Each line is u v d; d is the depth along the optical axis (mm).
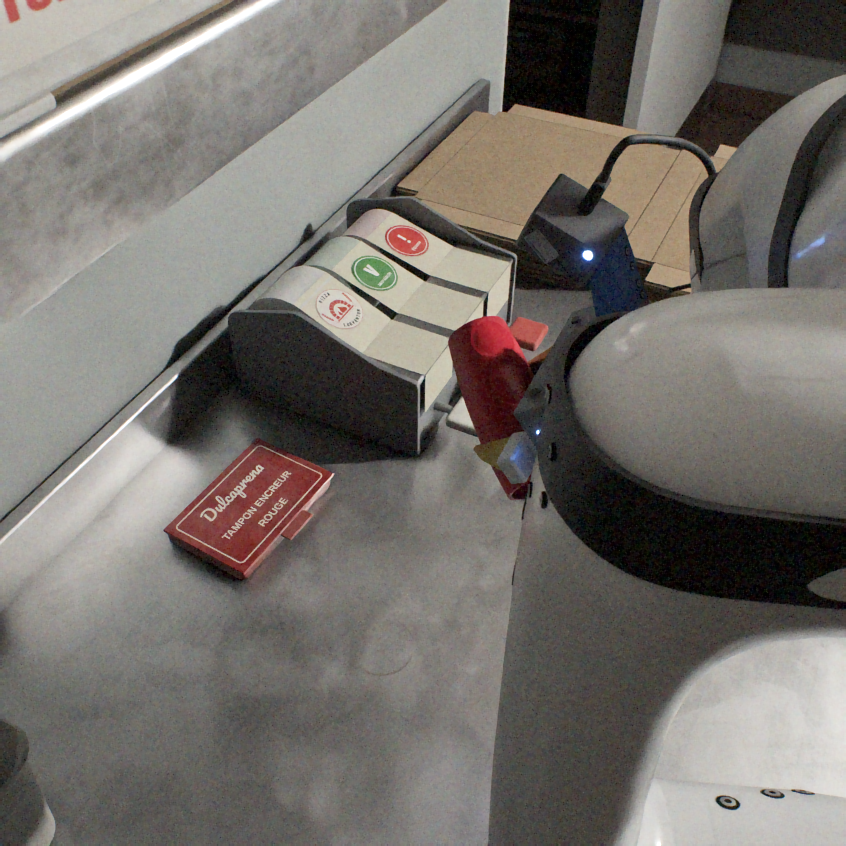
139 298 762
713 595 182
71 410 730
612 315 231
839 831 305
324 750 620
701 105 2872
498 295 888
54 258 179
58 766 613
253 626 693
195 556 741
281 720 637
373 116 1033
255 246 897
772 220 337
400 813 589
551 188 445
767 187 341
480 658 672
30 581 723
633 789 230
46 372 691
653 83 2110
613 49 2163
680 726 632
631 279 456
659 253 982
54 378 701
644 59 2000
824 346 178
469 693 651
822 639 682
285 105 234
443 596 712
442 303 844
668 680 201
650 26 1950
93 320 719
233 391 888
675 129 2583
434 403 825
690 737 626
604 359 195
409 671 664
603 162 1130
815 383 174
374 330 811
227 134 216
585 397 195
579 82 3184
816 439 171
